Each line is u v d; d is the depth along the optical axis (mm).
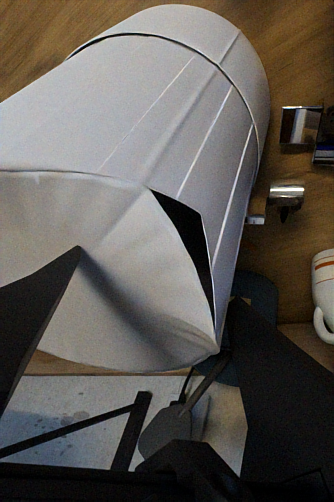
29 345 65
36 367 891
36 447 688
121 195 115
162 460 83
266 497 90
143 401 595
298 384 112
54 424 710
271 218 399
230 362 484
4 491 65
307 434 105
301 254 428
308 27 255
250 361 135
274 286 477
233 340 147
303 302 498
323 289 369
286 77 284
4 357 59
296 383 113
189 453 75
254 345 135
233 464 449
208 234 135
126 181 114
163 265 124
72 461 608
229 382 462
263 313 430
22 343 64
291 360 117
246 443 127
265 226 411
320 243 407
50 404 768
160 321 150
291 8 250
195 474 69
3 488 65
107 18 288
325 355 471
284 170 348
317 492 96
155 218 117
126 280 136
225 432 488
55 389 801
